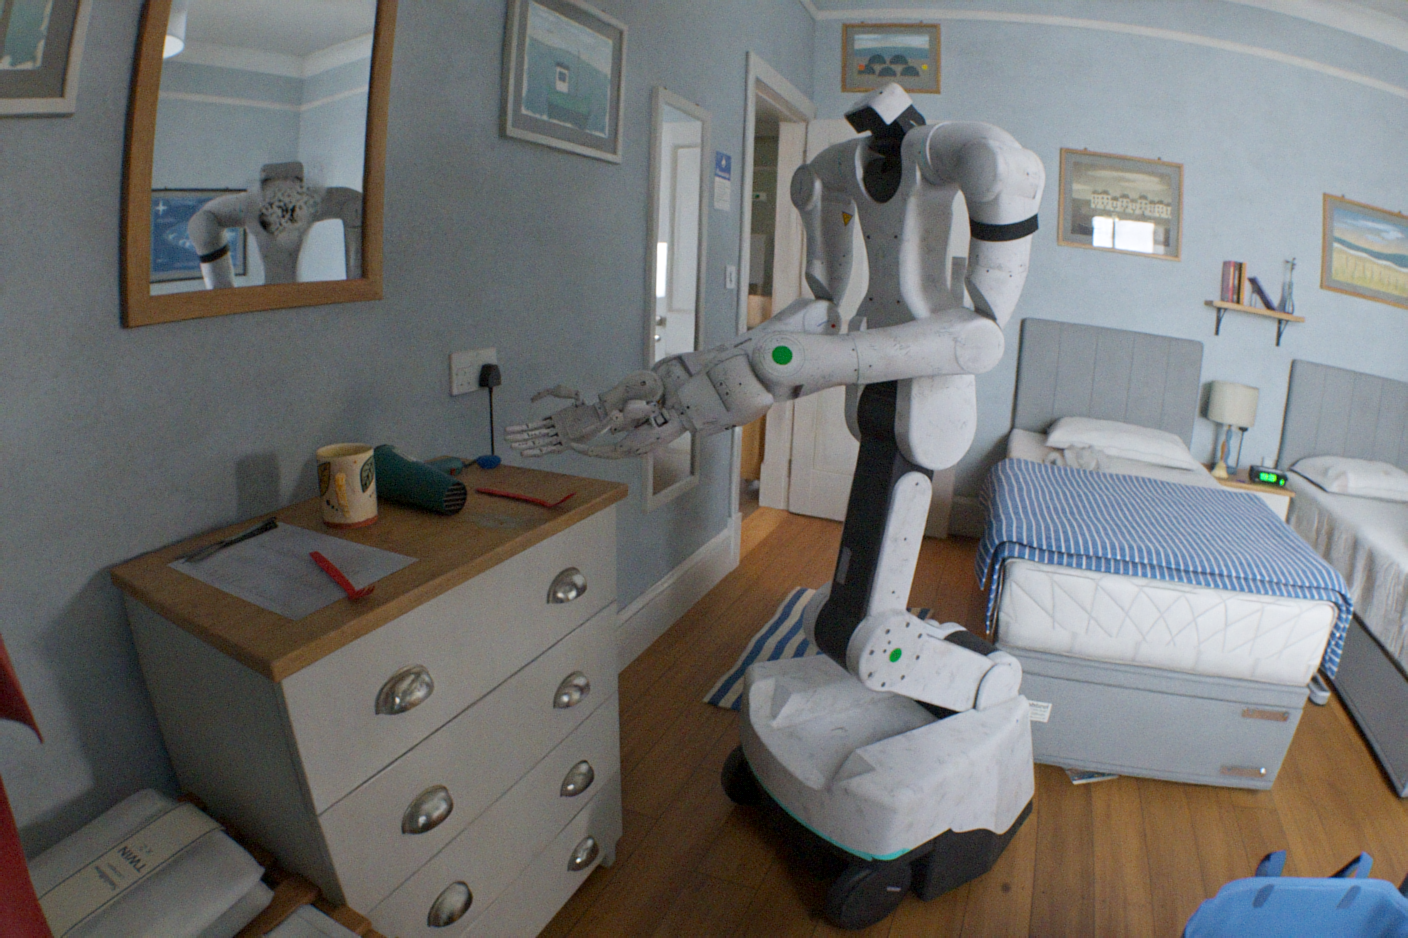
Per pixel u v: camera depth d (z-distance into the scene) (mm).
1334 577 1408
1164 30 2653
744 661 2386
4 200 556
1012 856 1481
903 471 1265
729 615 2729
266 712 676
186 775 854
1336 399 2683
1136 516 1895
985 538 1810
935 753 1299
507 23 1365
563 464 1886
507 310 1581
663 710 2097
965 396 1226
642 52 1902
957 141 984
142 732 843
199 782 835
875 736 1488
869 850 1213
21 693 235
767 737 1447
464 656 929
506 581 1001
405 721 828
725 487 3010
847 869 1264
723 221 2619
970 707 1462
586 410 1363
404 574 848
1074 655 1680
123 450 801
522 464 1720
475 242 1442
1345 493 2383
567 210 1724
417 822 833
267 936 602
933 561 3312
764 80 2763
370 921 717
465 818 955
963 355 1062
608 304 1976
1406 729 1406
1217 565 1538
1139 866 1388
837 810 1248
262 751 707
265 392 1029
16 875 240
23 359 633
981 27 3032
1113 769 1684
